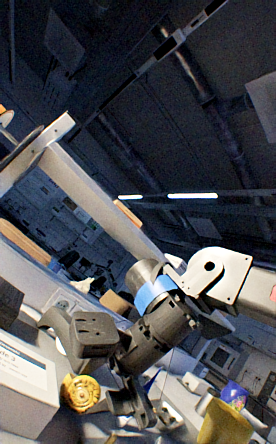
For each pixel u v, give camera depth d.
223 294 0.202
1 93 4.064
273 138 1.798
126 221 0.522
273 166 2.785
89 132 5.392
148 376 0.560
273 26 1.507
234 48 1.856
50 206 5.078
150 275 0.266
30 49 3.747
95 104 4.210
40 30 3.145
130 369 0.218
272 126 1.708
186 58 2.051
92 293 2.834
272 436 0.453
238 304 0.196
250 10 1.511
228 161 3.319
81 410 0.223
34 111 4.553
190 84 2.264
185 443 0.312
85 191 0.503
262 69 1.858
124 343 0.228
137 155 4.309
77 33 2.206
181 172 4.419
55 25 2.242
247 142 2.772
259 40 1.659
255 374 3.326
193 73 2.149
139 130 4.109
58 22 2.066
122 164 5.780
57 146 0.410
